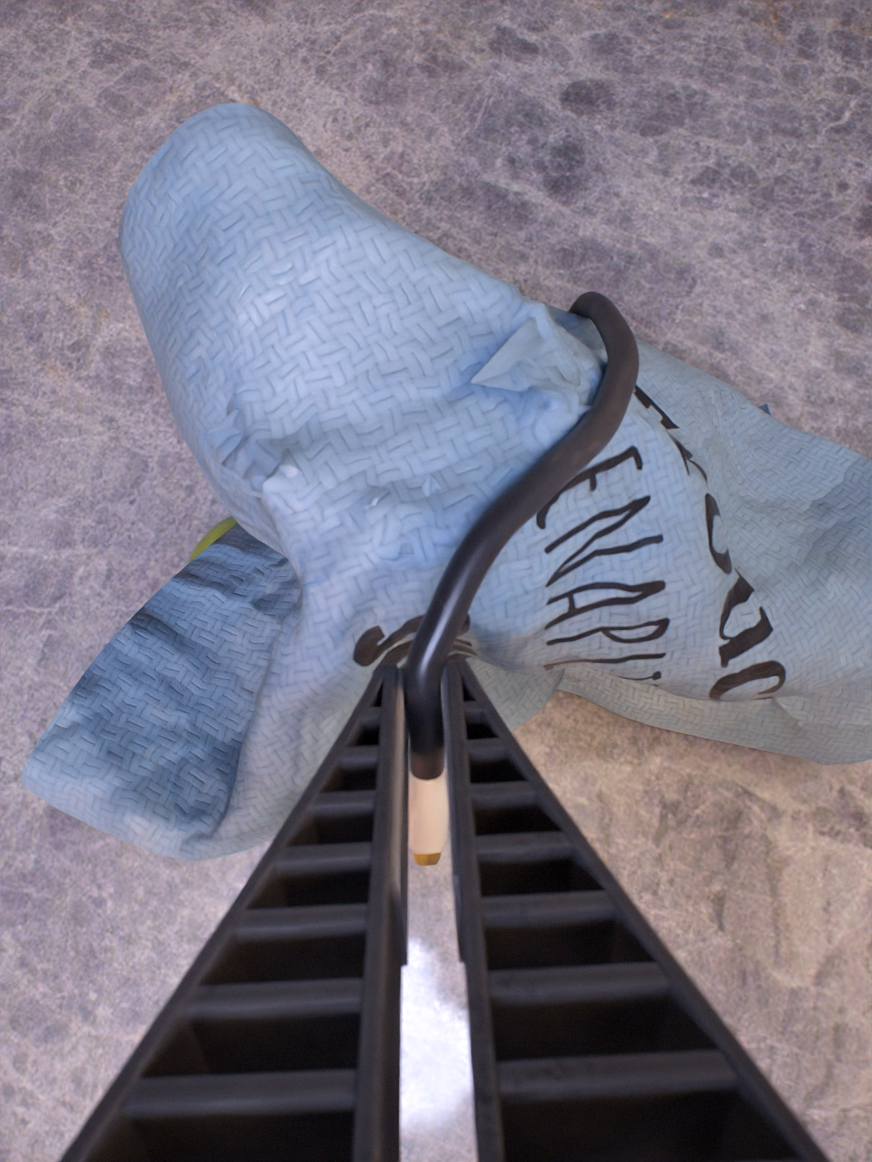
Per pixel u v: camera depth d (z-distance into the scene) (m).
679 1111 0.083
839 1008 0.299
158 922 0.317
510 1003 0.091
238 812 0.201
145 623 0.245
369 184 0.372
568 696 0.325
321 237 0.157
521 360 0.158
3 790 0.330
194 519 0.347
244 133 0.160
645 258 0.358
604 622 0.189
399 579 0.161
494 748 0.128
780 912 0.306
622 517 0.175
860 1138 0.291
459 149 0.373
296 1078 0.082
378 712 0.139
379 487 0.156
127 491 0.351
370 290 0.159
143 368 0.361
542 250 0.361
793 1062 0.296
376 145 0.376
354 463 0.157
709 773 0.317
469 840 0.110
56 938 0.318
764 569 0.218
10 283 0.373
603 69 0.377
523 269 0.360
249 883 0.106
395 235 0.159
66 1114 0.306
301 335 0.160
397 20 0.388
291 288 0.159
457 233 0.365
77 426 0.358
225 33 0.392
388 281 0.159
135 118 0.385
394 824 0.116
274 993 0.091
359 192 0.371
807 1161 0.072
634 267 0.357
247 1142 0.085
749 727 0.293
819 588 0.222
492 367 0.156
